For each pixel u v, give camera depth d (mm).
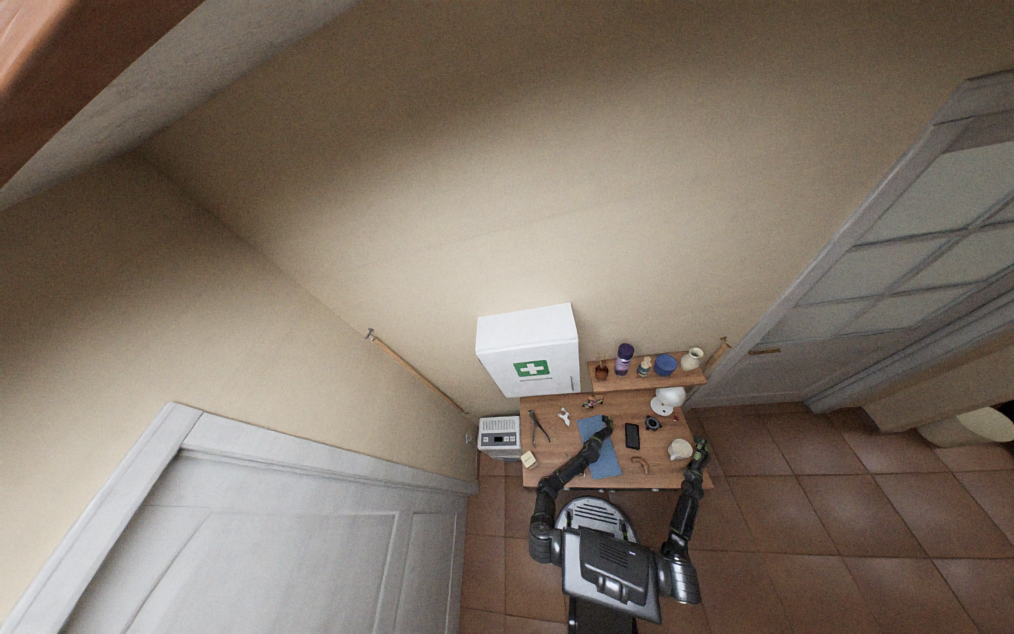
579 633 1042
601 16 366
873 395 1461
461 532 1876
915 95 410
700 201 586
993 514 1244
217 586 608
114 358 467
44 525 371
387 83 437
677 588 729
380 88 443
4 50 97
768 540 1459
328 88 444
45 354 396
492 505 1996
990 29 338
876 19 346
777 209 592
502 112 467
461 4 362
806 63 391
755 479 1631
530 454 1324
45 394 391
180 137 508
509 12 367
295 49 403
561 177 557
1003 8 320
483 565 1792
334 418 920
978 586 1139
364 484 1099
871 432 1568
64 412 406
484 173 556
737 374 1483
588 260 742
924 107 421
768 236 651
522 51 400
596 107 455
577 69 415
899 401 1409
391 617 1115
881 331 1099
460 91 444
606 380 1155
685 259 724
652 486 1182
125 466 453
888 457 1496
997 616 1075
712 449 1792
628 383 1119
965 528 1251
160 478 549
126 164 513
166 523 546
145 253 526
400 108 466
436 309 954
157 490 542
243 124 490
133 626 481
